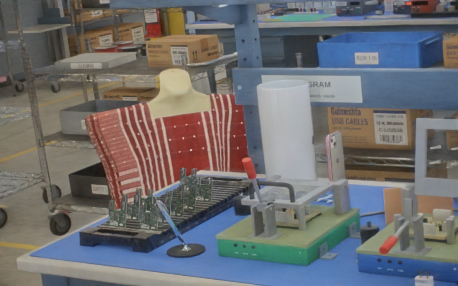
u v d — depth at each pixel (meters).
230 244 2.089
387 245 1.800
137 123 3.903
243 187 2.503
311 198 2.083
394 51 4.055
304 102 2.441
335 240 2.102
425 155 2.064
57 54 9.696
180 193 2.315
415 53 4.015
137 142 3.922
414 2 5.798
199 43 4.635
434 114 7.094
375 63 4.109
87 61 4.866
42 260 2.195
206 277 2.003
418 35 4.280
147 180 3.948
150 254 2.164
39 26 9.511
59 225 5.137
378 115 4.183
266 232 2.043
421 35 4.274
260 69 2.599
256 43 2.644
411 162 4.330
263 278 1.970
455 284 1.855
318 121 7.207
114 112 3.888
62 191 6.001
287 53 6.331
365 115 4.212
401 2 6.017
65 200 5.106
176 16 8.124
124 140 3.919
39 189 6.092
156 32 8.015
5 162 6.848
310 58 6.584
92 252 2.211
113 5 2.405
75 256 2.195
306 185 2.173
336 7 6.207
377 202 2.376
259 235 2.066
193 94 3.931
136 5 2.373
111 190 3.963
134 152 3.935
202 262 2.088
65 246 2.268
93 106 5.260
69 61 4.920
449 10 5.758
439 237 1.942
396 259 1.906
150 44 4.716
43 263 2.188
